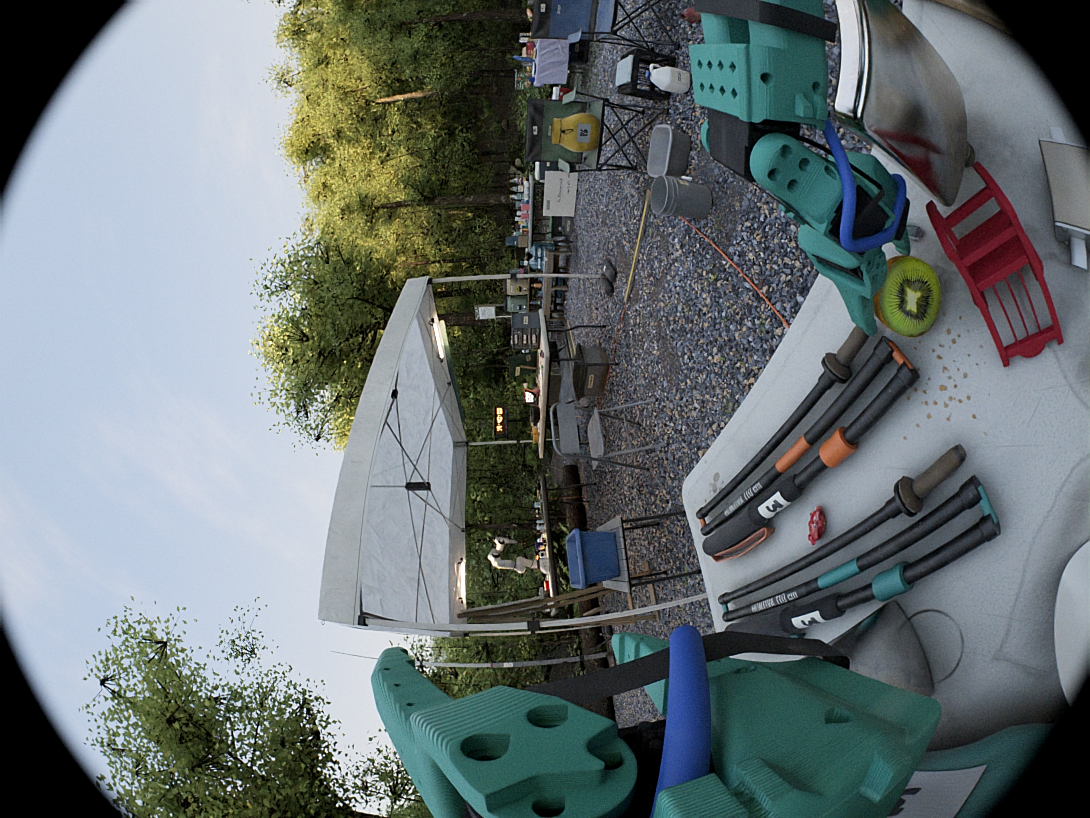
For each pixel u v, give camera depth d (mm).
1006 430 69
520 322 3314
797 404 278
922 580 119
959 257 68
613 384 3497
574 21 1283
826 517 233
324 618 1177
